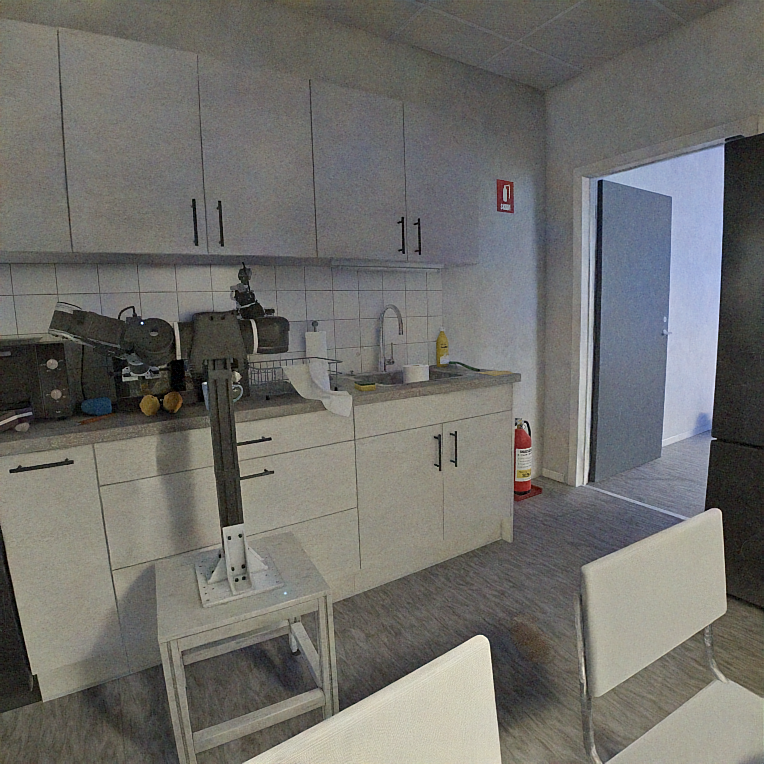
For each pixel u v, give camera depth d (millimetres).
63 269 1753
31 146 1405
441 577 2130
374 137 2042
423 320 2685
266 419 1661
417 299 2648
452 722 521
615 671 721
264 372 2030
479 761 541
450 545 2286
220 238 1711
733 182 1657
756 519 1703
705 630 907
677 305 3879
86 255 1592
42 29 1376
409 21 2239
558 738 1263
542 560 2237
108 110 1506
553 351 3218
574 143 2893
